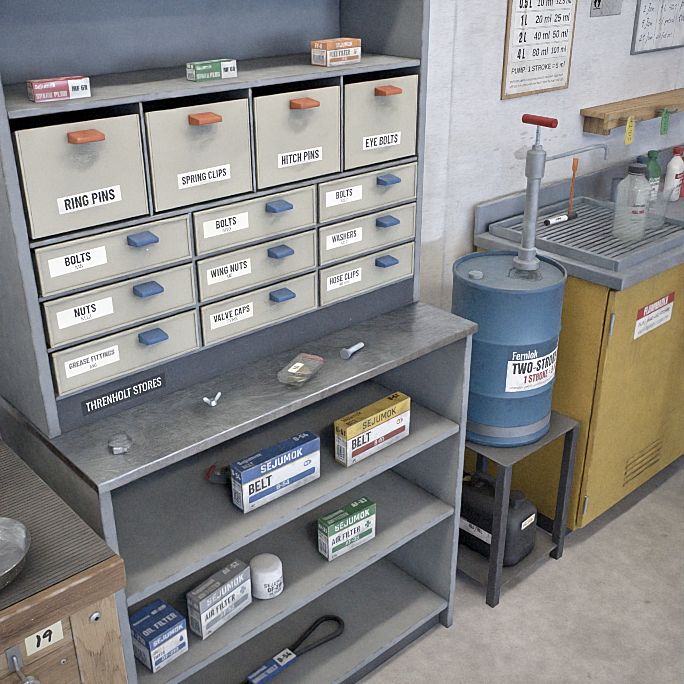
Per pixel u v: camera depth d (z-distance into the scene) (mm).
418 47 1780
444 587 2249
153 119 1413
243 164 1565
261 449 1923
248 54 1797
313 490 1780
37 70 1513
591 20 2596
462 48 2252
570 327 2348
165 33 1655
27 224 1338
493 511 2405
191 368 1636
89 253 1408
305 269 1745
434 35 2167
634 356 2406
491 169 2499
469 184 2452
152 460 1414
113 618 1243
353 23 1901
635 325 2348
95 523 1421
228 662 2065
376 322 1923
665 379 2603
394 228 1891
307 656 2081
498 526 2247
